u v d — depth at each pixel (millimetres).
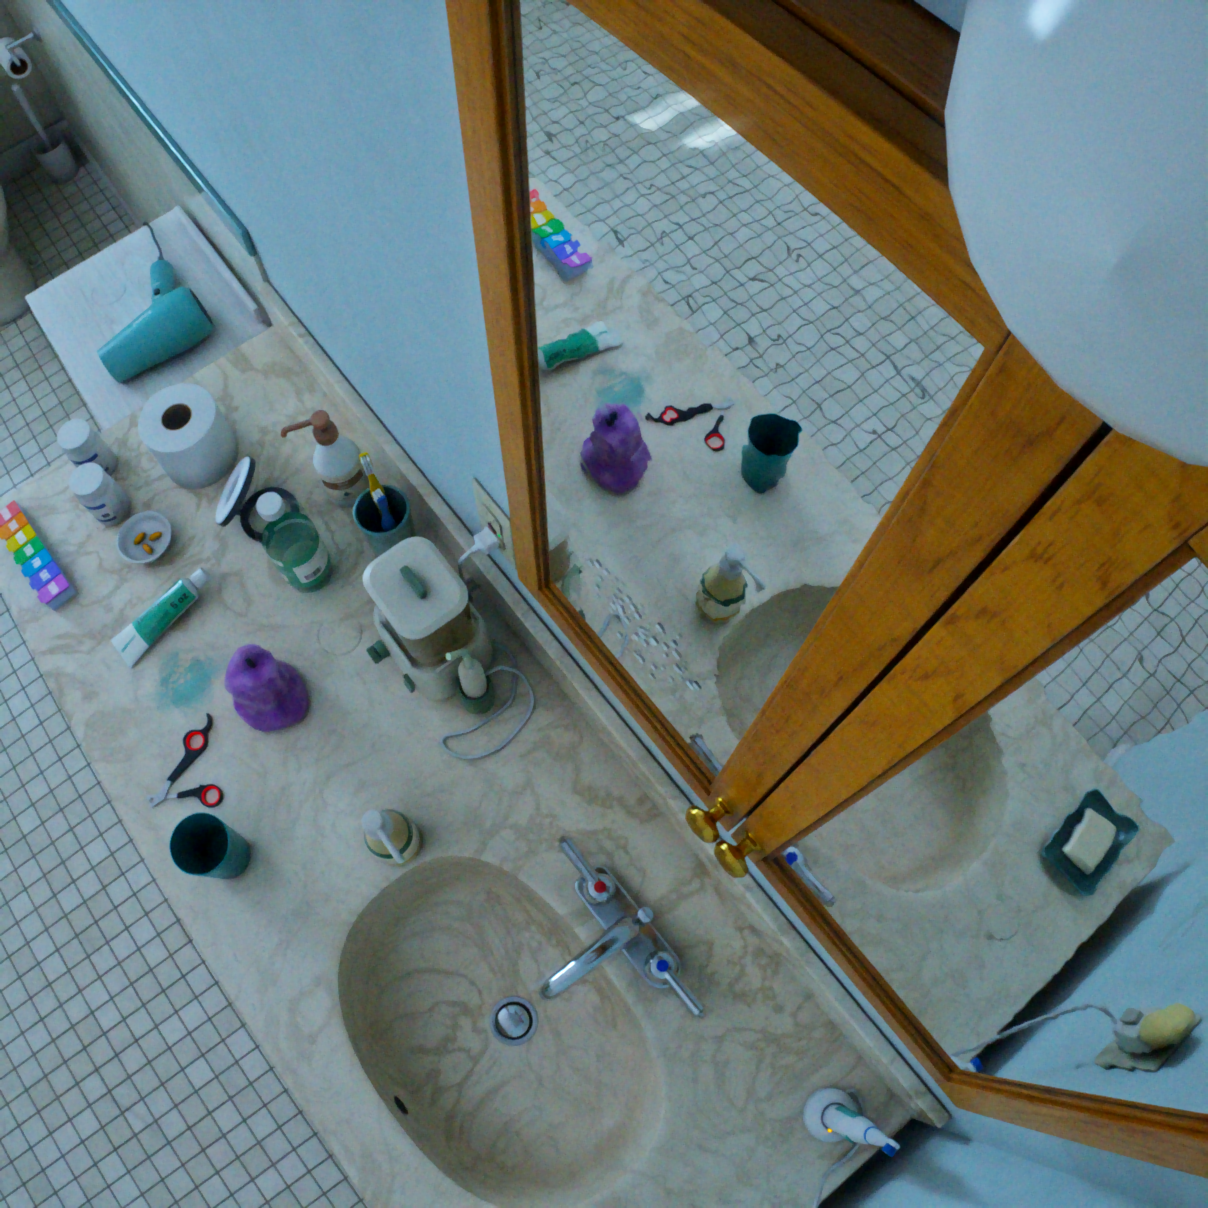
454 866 1160
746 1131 1001
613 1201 971
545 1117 1126
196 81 967
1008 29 83
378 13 504
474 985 1189
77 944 1849
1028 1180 764
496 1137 1111
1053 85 79
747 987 1062
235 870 1065
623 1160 1026
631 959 1057
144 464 1301
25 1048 1763
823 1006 1033
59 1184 1667
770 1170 985
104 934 1859
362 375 1161
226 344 1453
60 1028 1783
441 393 899
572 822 1130
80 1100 1732
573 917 1089
